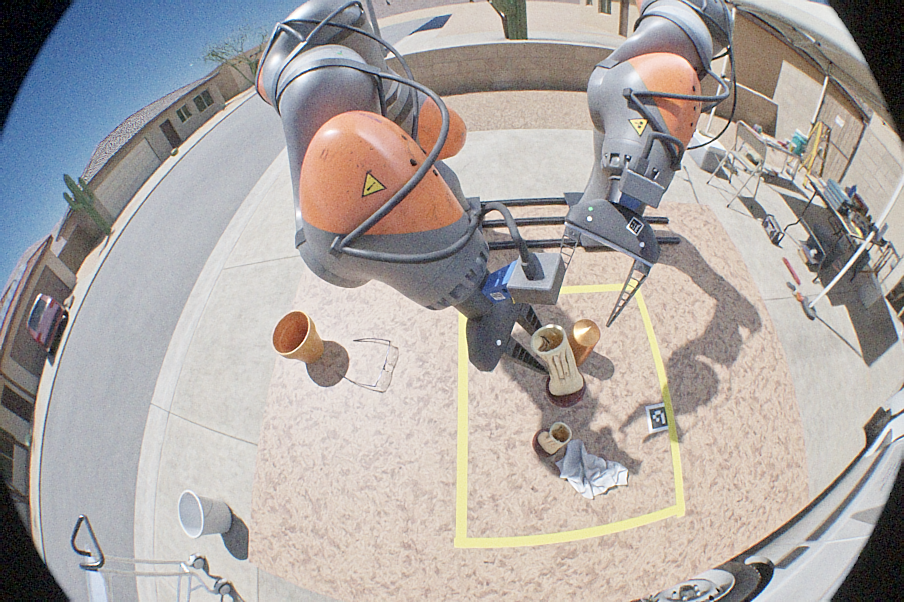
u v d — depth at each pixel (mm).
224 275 2331
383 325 865
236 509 1177
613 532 466
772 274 1416
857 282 976
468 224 267
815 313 1077
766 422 466
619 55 282
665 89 213
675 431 556
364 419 716
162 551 904
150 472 1351
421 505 581
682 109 215
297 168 287
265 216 2729
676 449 531
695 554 360
